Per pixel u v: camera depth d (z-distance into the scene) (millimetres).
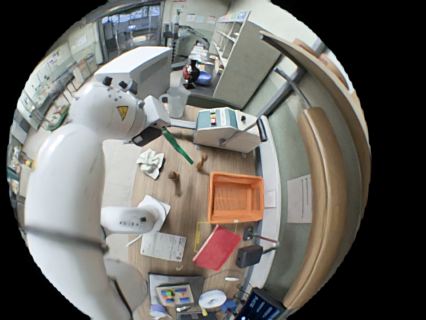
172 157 594
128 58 828
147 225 240
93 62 1657
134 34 4660
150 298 282
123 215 233
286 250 286
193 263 435
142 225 233
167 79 1531
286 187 424
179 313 251
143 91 1131
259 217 467
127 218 230
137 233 234
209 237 486
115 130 124
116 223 219
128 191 1282
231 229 518
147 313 214
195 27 1466
